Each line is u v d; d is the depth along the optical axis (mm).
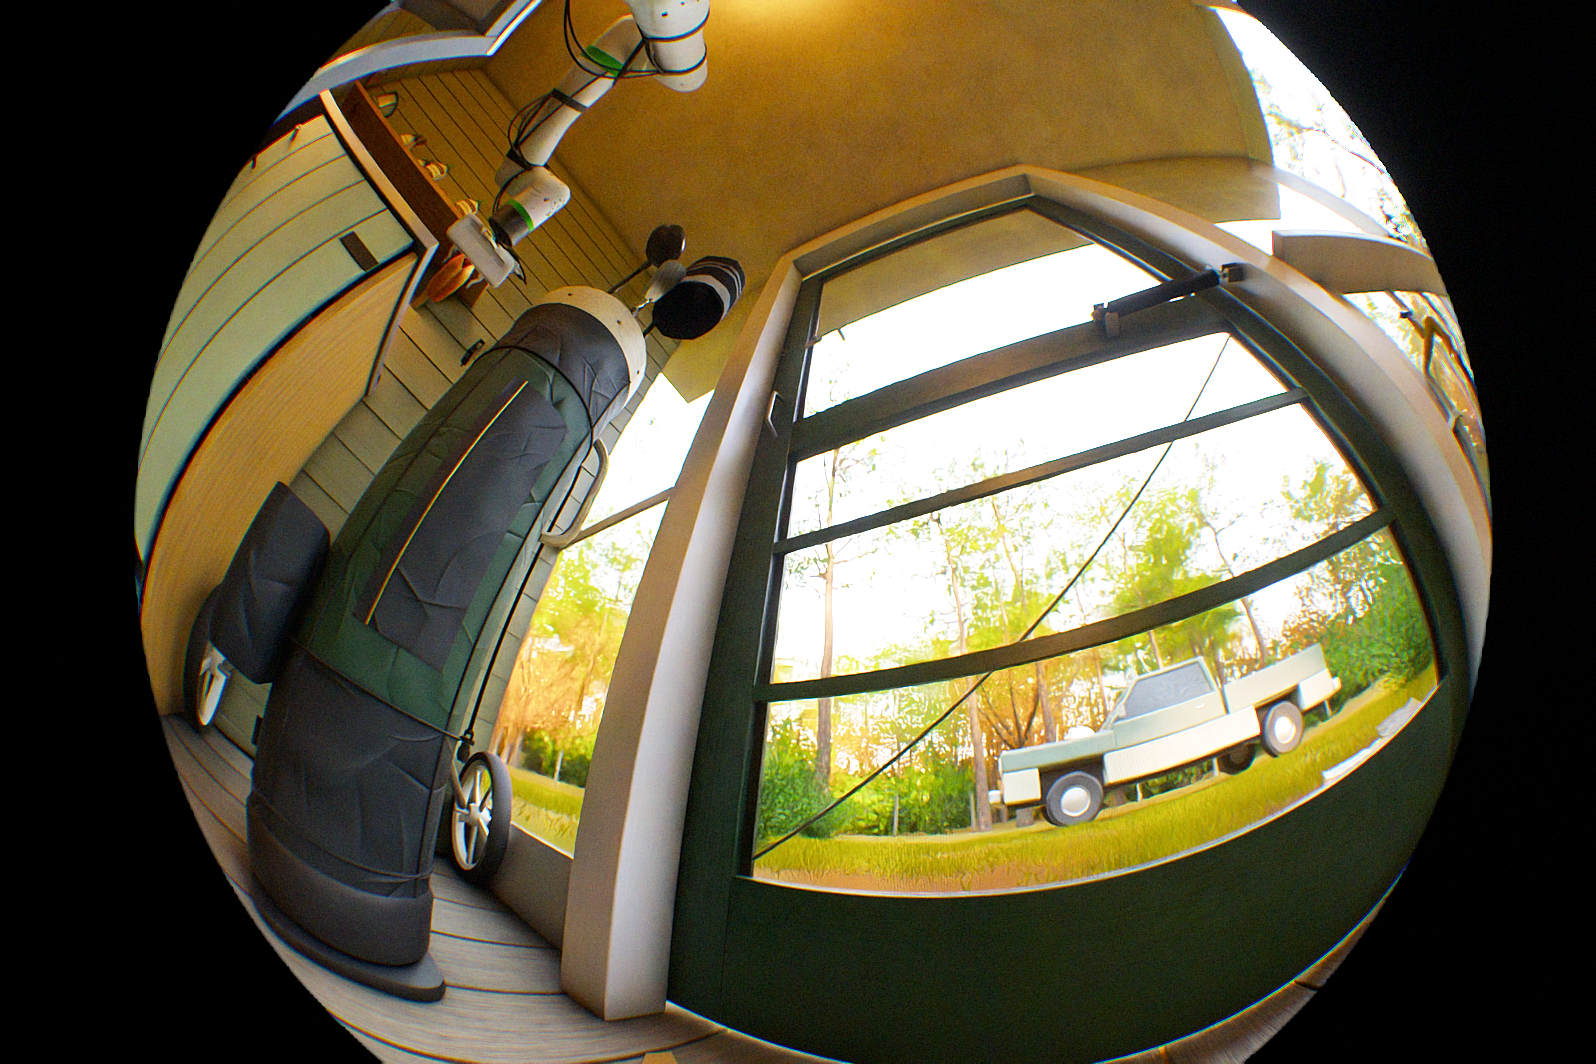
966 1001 181
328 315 243
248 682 216
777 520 660
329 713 152
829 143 1234
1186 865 167
